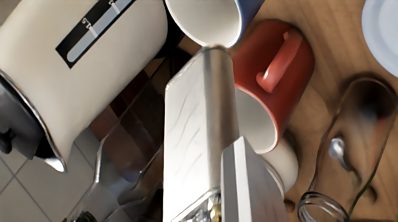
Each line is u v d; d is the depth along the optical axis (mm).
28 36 471
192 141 165
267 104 458
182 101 182
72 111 490
